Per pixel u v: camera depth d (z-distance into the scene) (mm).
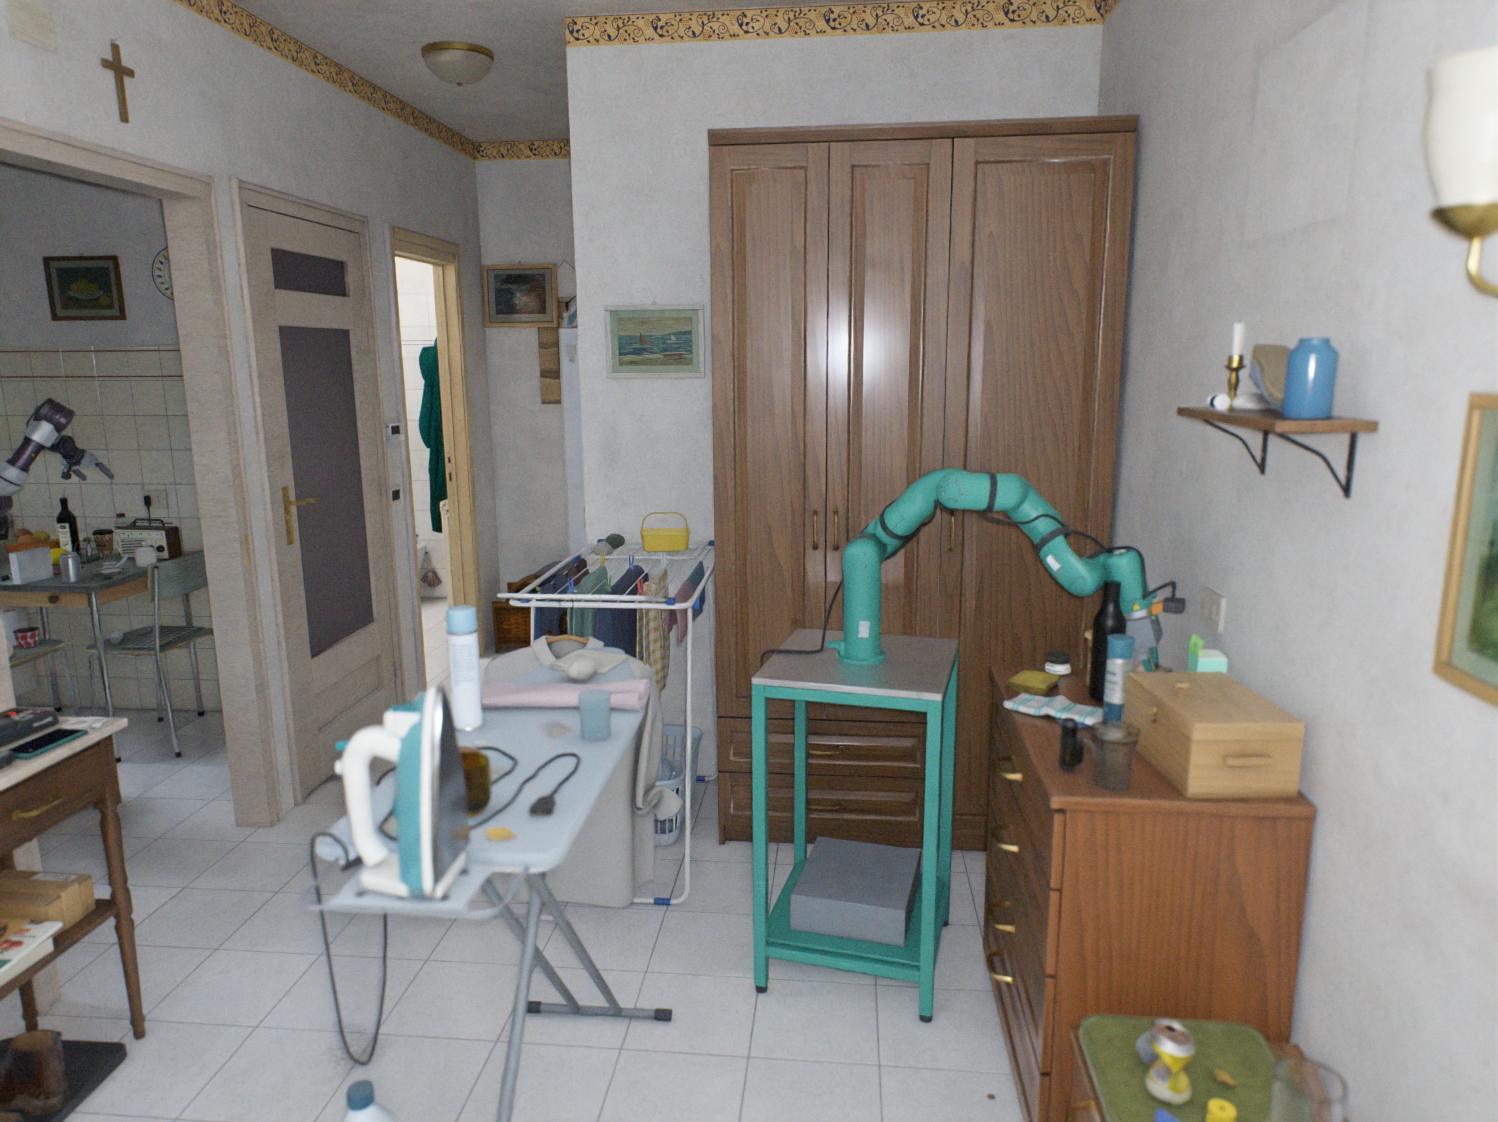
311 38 3649
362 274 4144
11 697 2421
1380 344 1541
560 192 5389
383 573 4360
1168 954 1787
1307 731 1765
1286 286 1871
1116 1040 1708
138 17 2844
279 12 3376
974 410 2983
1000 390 2960
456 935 2850
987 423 2982
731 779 3292
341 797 3757
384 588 4371
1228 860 1741
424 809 1337
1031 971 1965
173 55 2991
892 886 2608
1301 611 1793
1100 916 1786
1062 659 2390
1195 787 1729
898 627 3133
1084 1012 1826
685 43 3402
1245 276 2064
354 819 1387
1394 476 1496
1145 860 1756
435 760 1333
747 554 3138
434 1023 2474
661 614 3179
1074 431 2961
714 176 2923
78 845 3407
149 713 4675
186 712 4684
